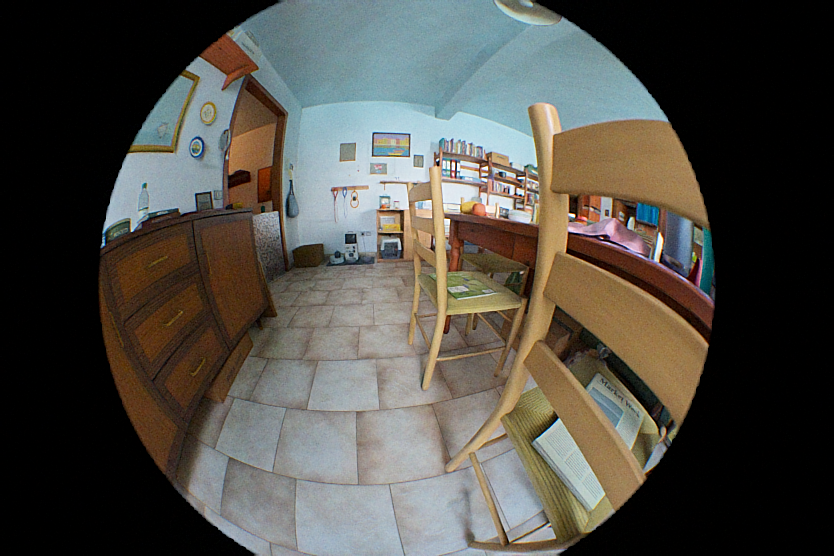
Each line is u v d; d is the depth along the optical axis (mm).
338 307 1499
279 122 1517
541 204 144
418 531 205
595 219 3297
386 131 2372
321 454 453
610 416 145
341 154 2402
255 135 2039
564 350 780
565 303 132
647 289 131
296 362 888
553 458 135
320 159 2367
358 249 3044
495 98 1687
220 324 617
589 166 74
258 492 202
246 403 556
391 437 564
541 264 162
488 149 2699
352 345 1077
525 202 2857
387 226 2706
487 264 1124
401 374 884
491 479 362
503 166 2617
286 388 711
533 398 266
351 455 474
